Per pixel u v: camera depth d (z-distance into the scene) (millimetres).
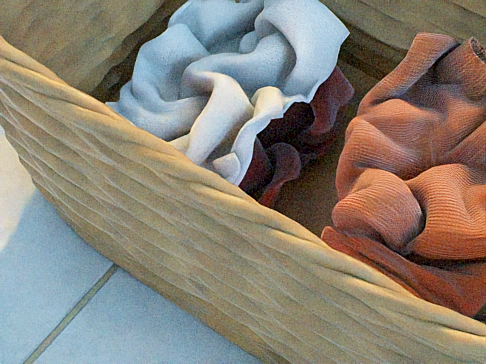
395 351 512
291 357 601
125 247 637
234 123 639
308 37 642
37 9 650
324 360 575
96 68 720
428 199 585
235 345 660
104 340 660
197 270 590
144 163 500
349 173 601
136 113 664
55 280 680
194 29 713
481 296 592
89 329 664
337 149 728
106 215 610
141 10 731
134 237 612
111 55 728
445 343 456
